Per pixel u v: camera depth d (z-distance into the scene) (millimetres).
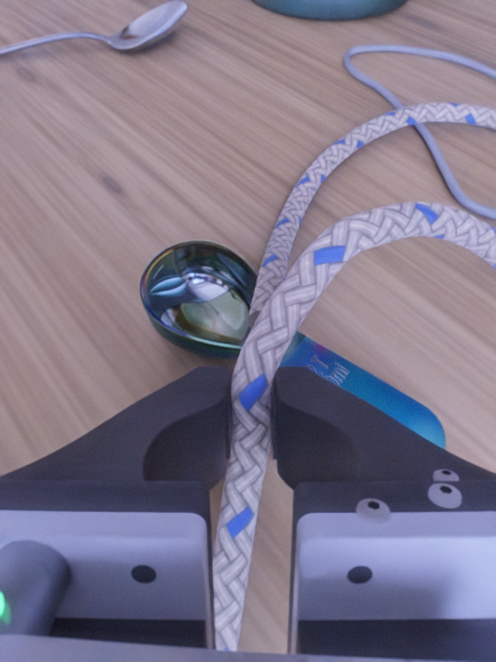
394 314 197
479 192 241
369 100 293
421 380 179
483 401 173
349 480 91
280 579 141
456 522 54
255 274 184
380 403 161
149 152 265
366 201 238
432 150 257
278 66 319
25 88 310
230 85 306
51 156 265
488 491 59
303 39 342
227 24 359
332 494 59
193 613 56
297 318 117
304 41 340
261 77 311
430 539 52
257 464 122
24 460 164
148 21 345
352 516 55
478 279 207
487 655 52
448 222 141
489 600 55
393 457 83
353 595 55
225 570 123
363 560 53
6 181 253
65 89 308
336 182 247
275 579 141
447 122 278
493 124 265
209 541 61
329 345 189
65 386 180
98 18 372
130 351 189
